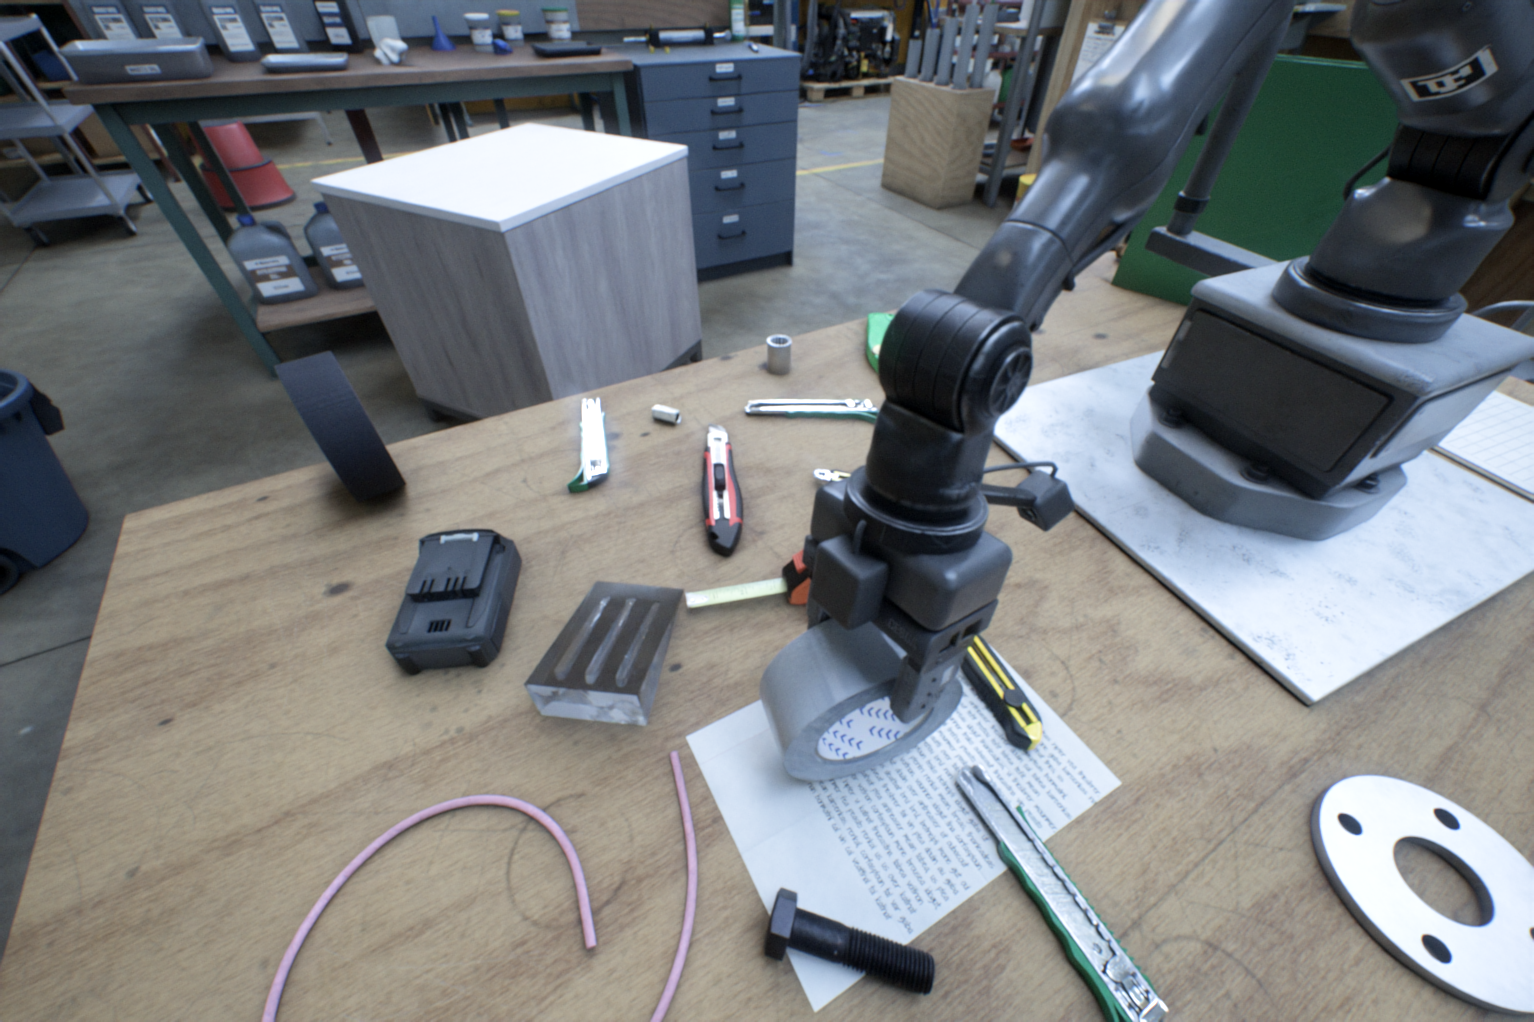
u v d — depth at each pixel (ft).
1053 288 0.806
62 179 11.294
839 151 15.916
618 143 6.135
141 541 1.815
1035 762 1.369
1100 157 0.748
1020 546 1.865
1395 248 1.511
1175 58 0.722
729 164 8.547
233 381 7.284
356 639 1.577
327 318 7.228
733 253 9.435
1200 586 1.716
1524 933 1.119
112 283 9.226
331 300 7.458
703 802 1.294
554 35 7.639
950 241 11.191
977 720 1.440
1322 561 1.795
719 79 7.696
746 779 1.329
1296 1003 1.064
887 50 21.189
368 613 1.638
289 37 6.467
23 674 4.388
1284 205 2.700
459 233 4.674
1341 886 1.179
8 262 9.729
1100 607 1.698
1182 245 2.140
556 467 2.103
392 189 4.898
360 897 1.155
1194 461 1.913
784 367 2.564
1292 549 1.830
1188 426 2.034
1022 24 11.202
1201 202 2.087
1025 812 1.289
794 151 8.918
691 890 1.156
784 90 8.311
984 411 0.775
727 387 2.501
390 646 1.445
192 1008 1.032
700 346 7.653
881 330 2.746
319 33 6.972
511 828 1.249
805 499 2.005
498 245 4.574
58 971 1.065
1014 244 0.768
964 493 0.854
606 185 5.256
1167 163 0.778
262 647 1.554
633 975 1.076
